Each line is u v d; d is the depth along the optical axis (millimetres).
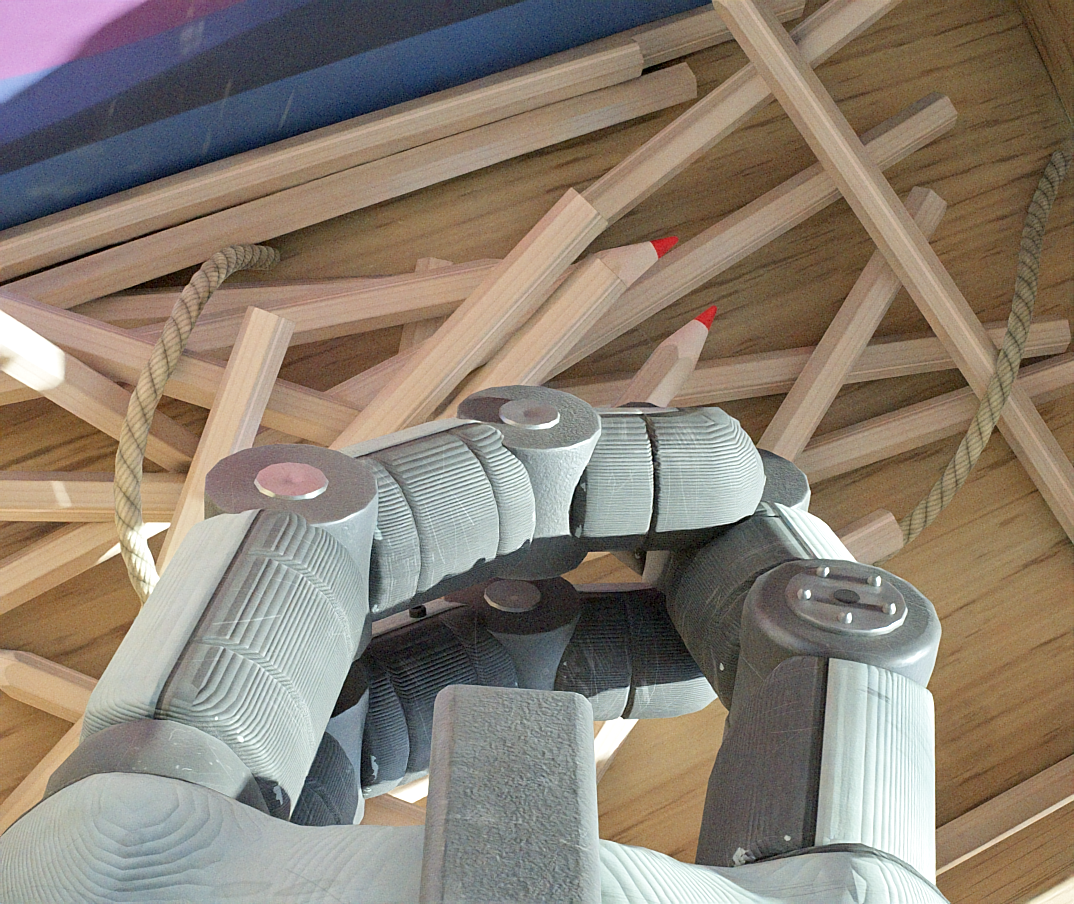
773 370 409
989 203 440
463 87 393
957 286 434
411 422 339
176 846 175
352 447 262
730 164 423
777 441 396
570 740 164
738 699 262
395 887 168
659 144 392
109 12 311
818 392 399
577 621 287
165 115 355
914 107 419
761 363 408
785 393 418
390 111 387
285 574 229
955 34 445
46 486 347
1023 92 447
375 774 267
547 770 160
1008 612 424
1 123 328
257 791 200
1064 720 424
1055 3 436
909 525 405
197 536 238
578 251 337
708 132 390
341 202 384
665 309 413
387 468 257
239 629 216
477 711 167
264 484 247
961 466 400
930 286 395
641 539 277
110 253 367
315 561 235
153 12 318
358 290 363
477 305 335
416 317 366
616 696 288
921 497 423
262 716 207
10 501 347
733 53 428
